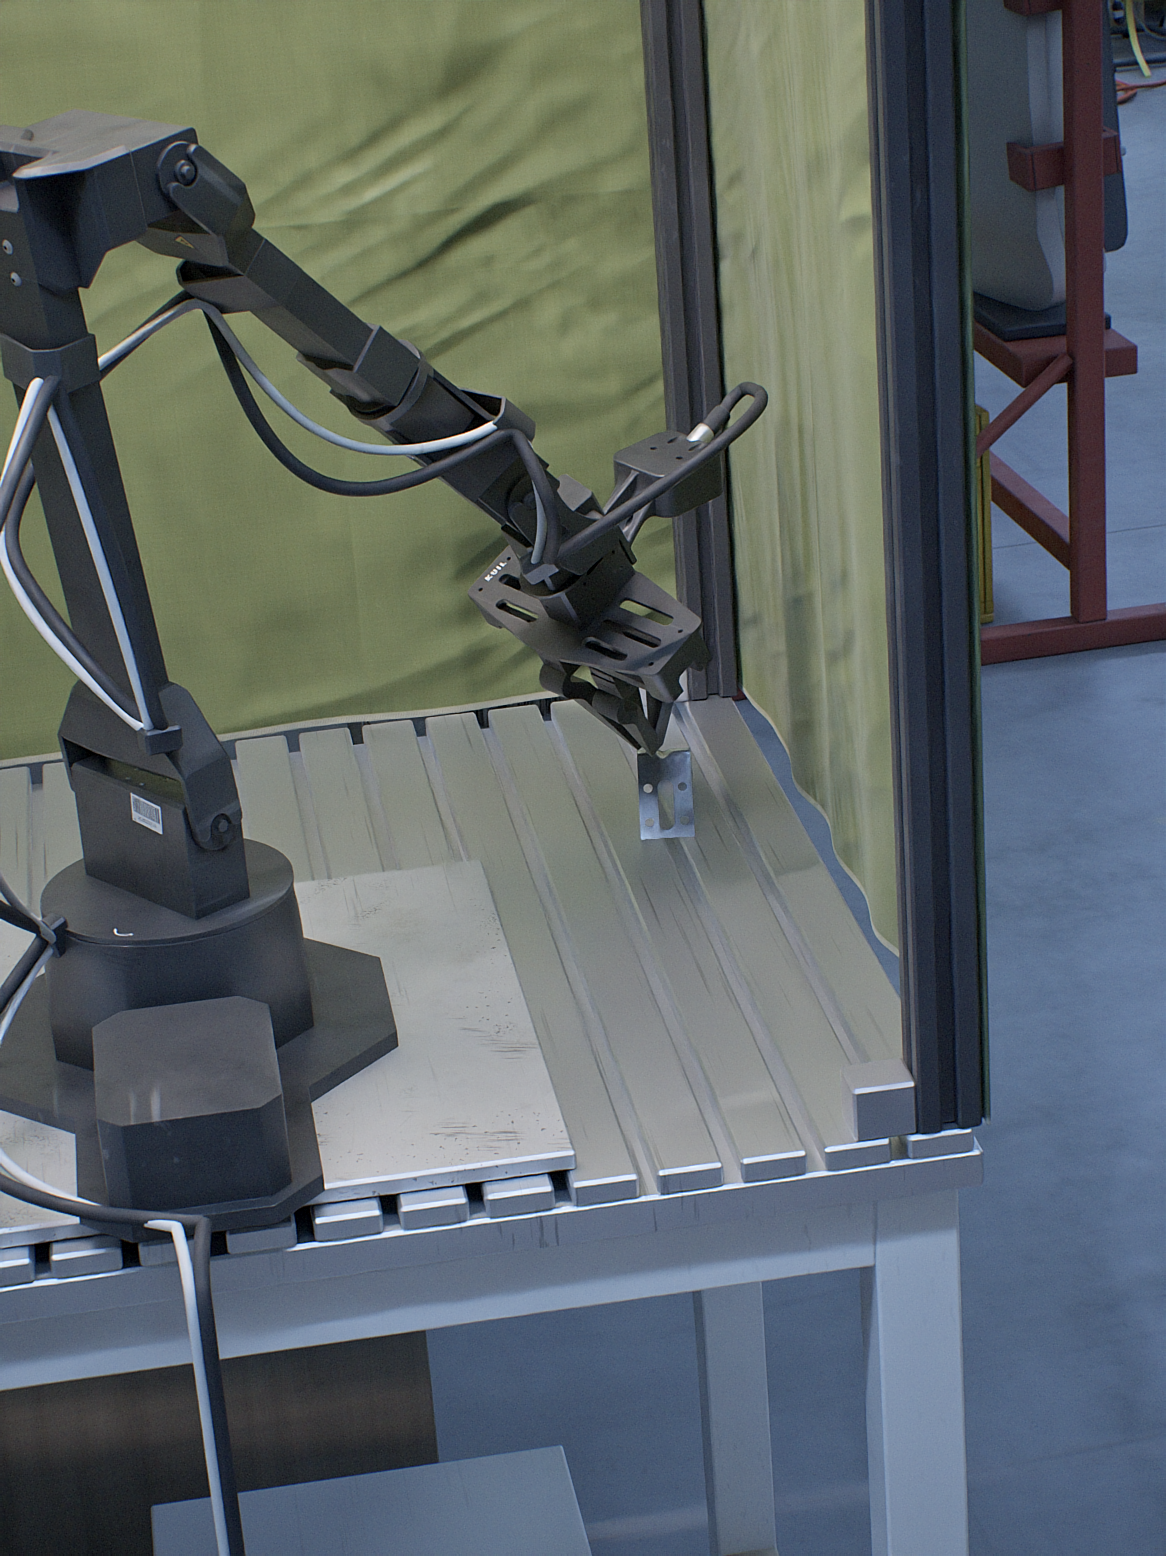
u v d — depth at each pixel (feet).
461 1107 5.120
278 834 6.239
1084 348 14.036
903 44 4.382
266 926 5.213
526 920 5.811
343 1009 5.396
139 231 4.779
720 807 6.221
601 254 6.466
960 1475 5.287
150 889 5.246
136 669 4.974
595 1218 4.971
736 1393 7.270
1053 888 12.331
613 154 6.393
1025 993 11.555
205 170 4.828
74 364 4.844
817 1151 5.064
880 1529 5.369
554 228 6.439
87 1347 4.955
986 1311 9.687
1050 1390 9.288
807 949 5.654
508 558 6.021
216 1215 4.812
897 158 4.438
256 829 6.269
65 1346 4.949
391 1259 4.942
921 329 4.555
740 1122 5.083
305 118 6.273
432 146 6.328
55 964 5.224
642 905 5.835
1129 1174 10.358
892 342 4.536
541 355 6.530
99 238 4.745
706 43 6.251
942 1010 4.956
